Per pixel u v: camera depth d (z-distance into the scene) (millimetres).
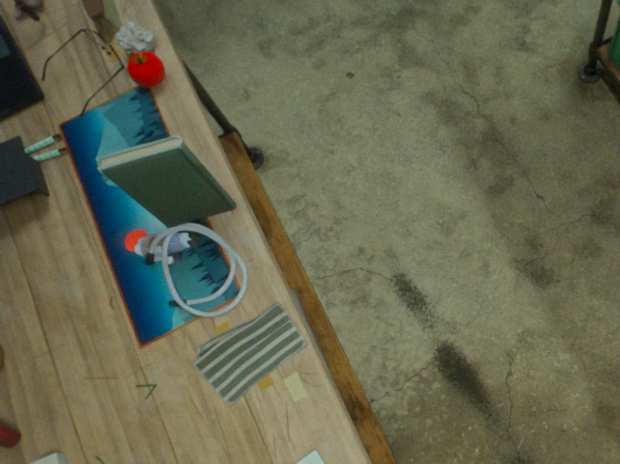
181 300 1018
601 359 1854
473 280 1945
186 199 1007
